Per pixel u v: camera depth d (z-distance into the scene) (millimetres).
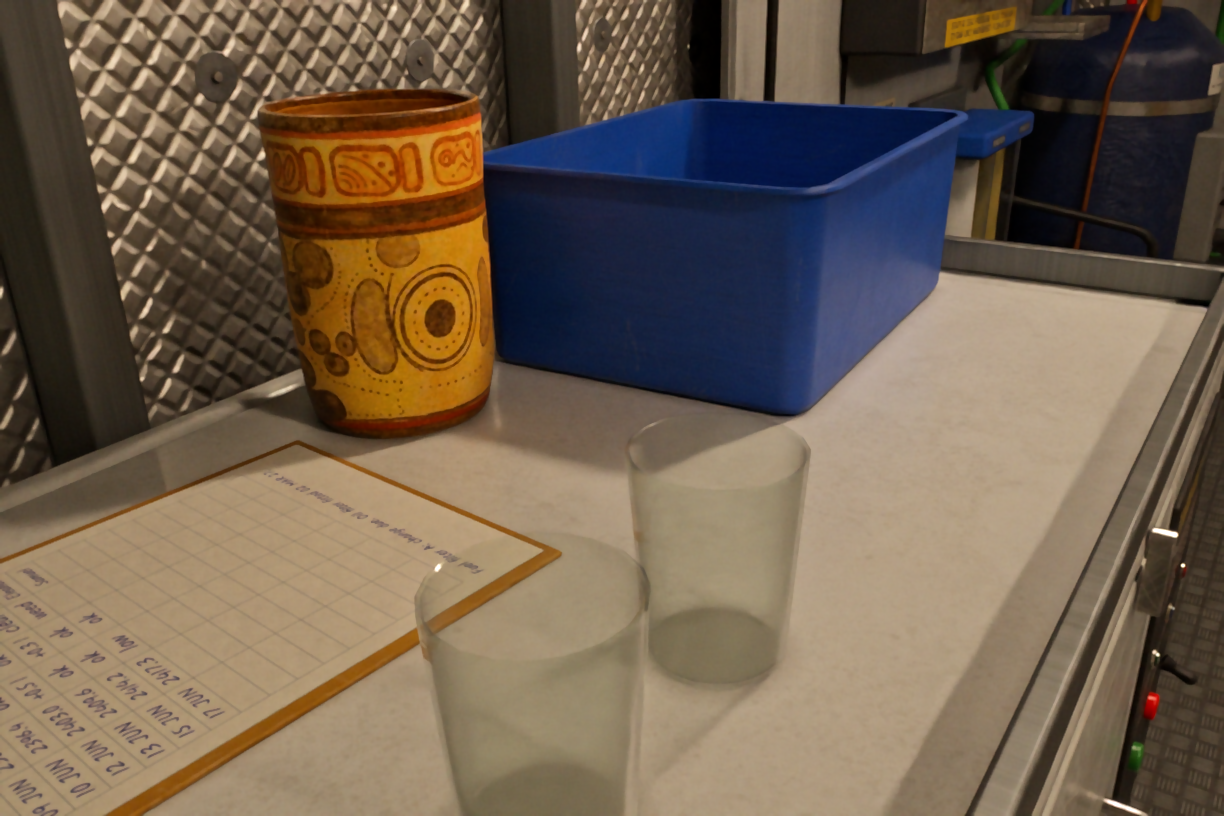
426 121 593
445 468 627
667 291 686
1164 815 1467
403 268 616
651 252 680
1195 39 2170
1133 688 730
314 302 631
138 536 555
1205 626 1868
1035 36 1862
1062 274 925
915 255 832
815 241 633
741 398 689
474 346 668
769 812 370
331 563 524
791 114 954
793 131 959
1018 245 940
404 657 458
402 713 424
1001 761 347
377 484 602
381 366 638
